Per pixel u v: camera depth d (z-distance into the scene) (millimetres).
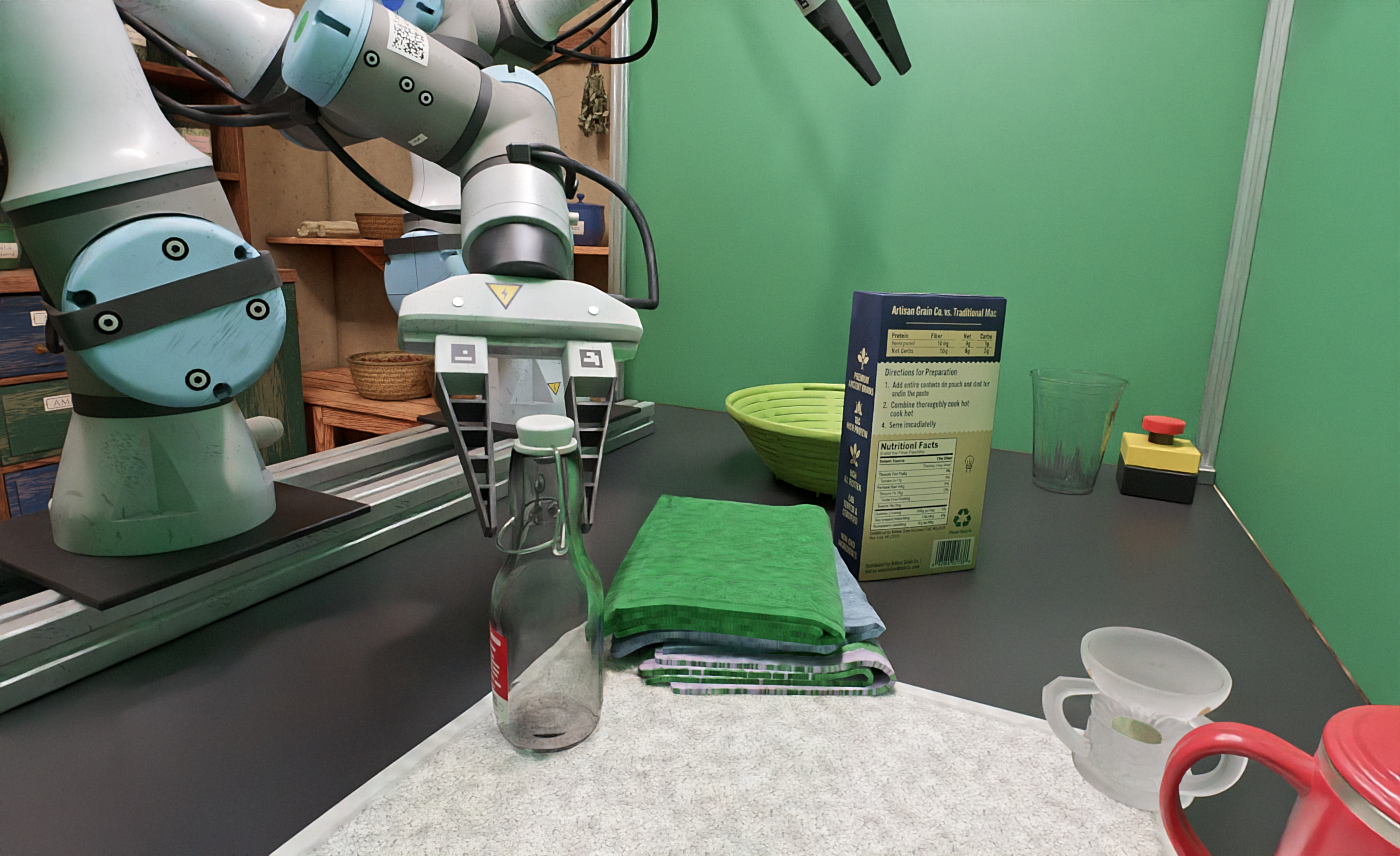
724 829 307
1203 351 842
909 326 520
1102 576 578
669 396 1148
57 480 448
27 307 1580
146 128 339
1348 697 420
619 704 390
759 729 374
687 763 347
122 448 440
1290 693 423
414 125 416
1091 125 849
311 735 360
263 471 538
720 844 299
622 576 466
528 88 468
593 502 360
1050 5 844
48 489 1657
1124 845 303
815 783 336
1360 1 559
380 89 395
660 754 353
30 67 307
